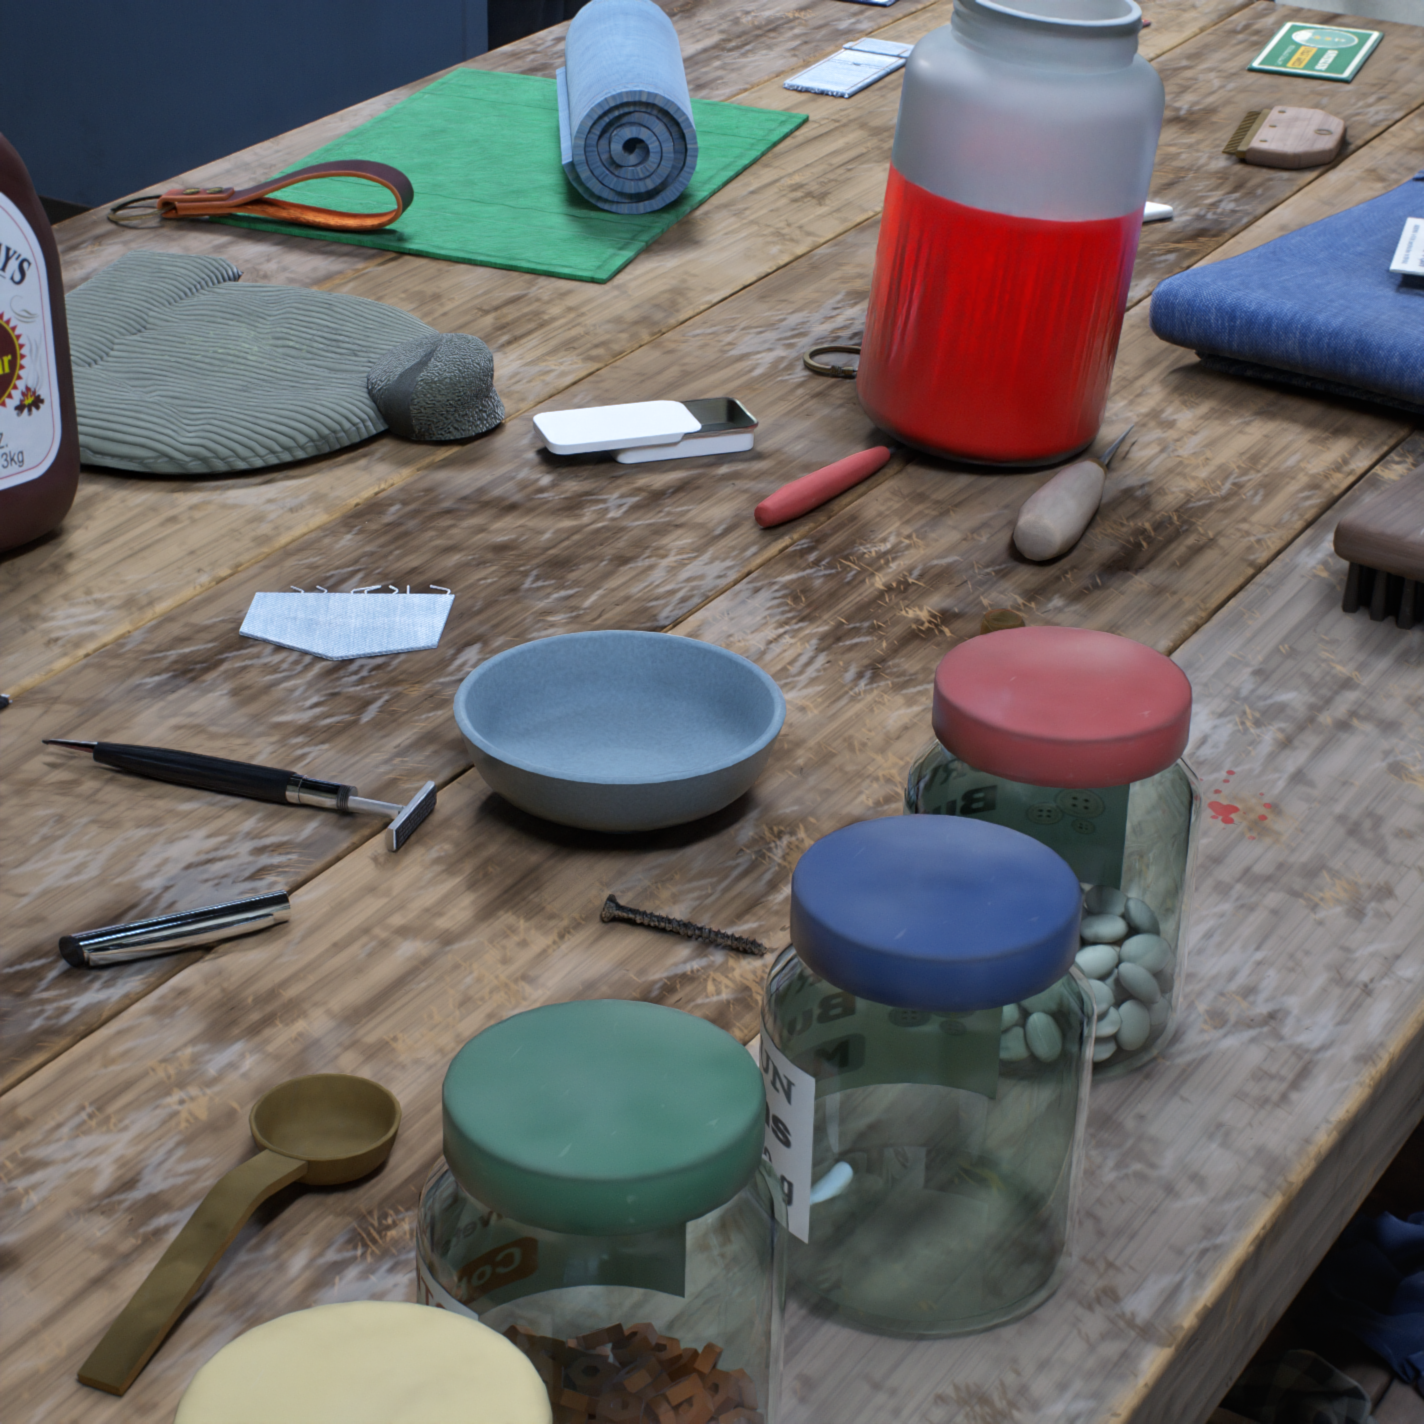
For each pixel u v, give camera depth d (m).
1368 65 1.708
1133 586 1.114
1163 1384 0.742
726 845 0.946
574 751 0.981
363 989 0.872
